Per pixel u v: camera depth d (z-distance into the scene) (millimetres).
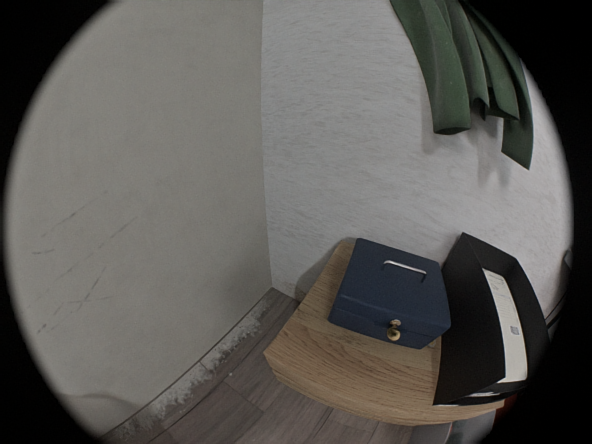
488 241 201
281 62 310
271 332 621
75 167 94
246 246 577
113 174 170
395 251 277
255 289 713
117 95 111
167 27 89
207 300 470
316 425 273
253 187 520
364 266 250
